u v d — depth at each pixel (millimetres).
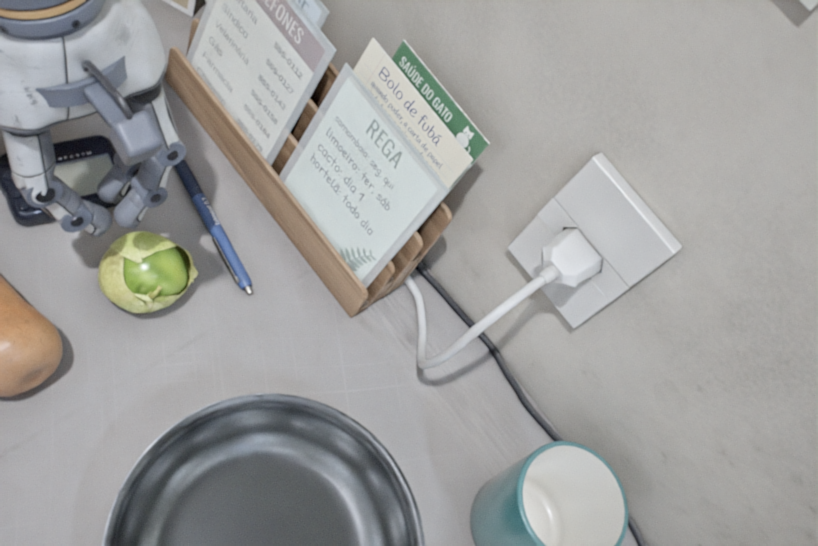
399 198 596
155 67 452
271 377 640
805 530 555
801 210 446
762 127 440
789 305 480
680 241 513
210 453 593
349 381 659
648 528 677
